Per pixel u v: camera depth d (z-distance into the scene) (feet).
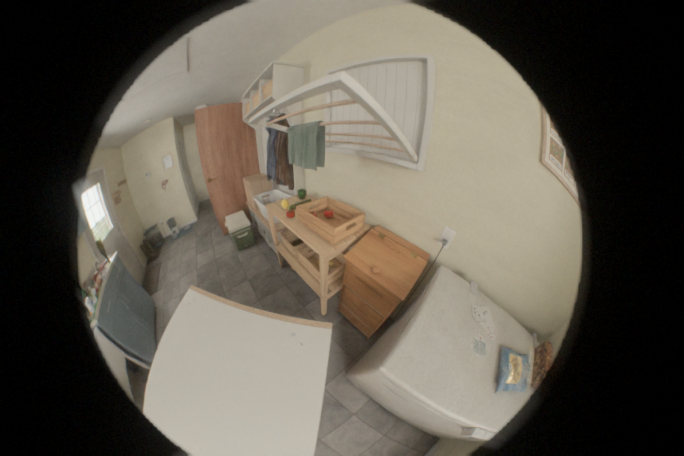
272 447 0.296
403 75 1.164
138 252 3.825
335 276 3.660
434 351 1.001
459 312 1.293
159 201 5.391
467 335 1.033
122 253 2.272
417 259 2.295
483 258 1.584
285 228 5.012
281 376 0.854
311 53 1.757
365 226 3.208
